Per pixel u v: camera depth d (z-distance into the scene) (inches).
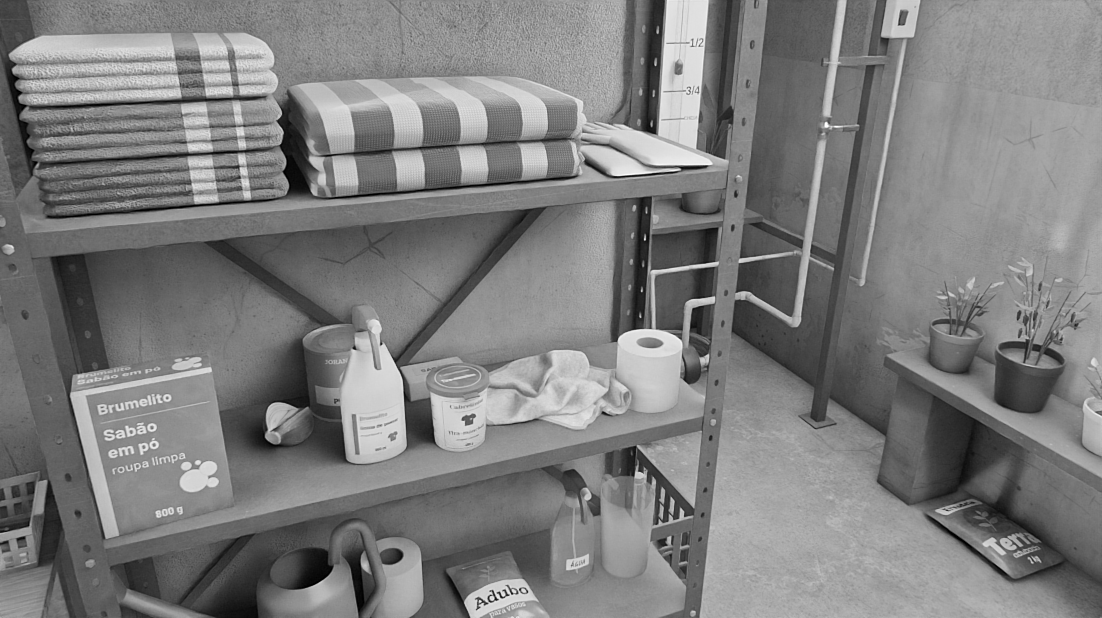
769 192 131.38
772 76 126.69
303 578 53.19
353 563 58.94
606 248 57.68
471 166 38.67
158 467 38.48
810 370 127.91
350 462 44.86
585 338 59.82
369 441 44.09
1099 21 79.46
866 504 99.67
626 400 50.28
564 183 40.79
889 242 108.83
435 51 47.91
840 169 115.56
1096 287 83.38
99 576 38.26
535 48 50.26
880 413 114.82
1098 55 80.00
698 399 52.11
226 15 42.91
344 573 49.82
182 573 53.79
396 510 58.74
